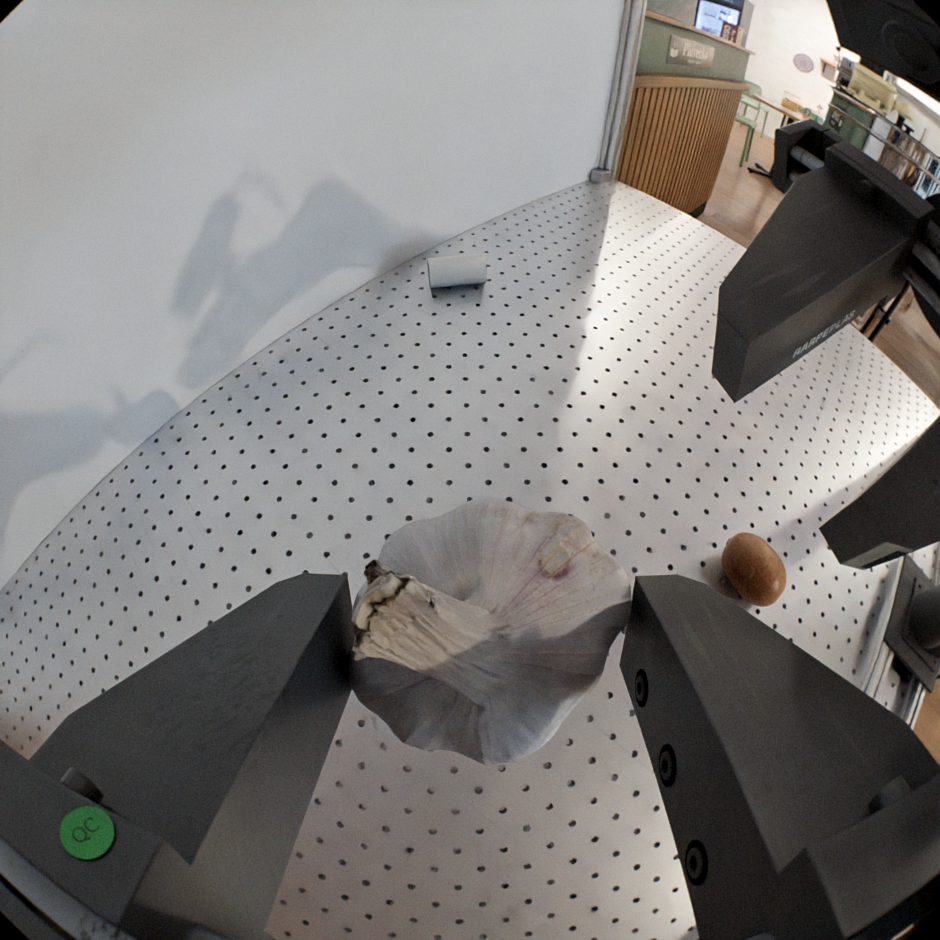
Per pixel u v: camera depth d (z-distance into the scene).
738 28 1.098
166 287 0.361
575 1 0.406
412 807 0.282
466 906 0.235
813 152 0.093
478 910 0.232
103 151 0.216
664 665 0.071
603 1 0.429
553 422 0.466
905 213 0.061
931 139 1.067
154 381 0.415
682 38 0.843
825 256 0.073
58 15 0.085
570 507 0.418
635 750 0.305
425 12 0.318
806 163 0.090
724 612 0.076
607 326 0.546
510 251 0.626
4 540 0.319
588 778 0.294
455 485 0.427
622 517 0.413
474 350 0.516
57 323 0.279
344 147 0.404
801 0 2.013
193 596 0.361
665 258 0.644
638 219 0.710
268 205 0.391
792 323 0.076
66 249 0.246
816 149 0.091
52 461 0.346
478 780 0.295
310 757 0.066
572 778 0.295
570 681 0.074
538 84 0.513
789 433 0.471
